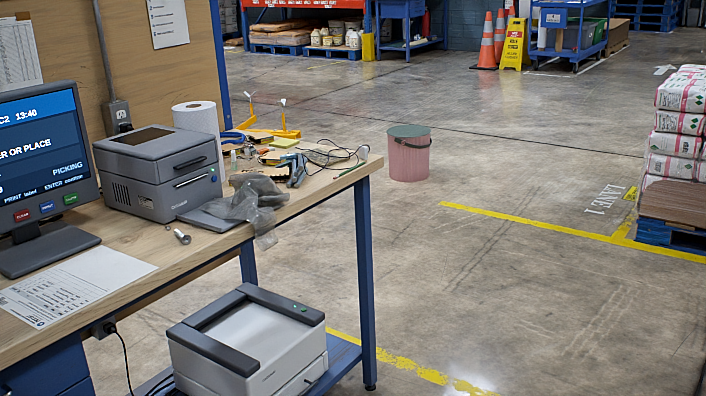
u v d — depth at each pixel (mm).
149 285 1313
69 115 1434
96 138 1914
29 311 1191
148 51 2007
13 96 1327
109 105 1875
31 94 1356
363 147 1931
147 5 1966
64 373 1223
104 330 1997
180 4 2068
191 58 2153
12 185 1361
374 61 8851
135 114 2012
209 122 1725
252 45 10119
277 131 3905
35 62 1715
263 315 2128
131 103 1992
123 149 1541
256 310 2159
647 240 3270
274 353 1928
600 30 7947
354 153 1926
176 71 2112
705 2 10769
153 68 2035
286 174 1785
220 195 1679
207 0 2161
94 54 1856
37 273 1338
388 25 9594
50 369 1196
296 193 1708
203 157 1586
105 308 1233
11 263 1354
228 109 2337
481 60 7965
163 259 1374
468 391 2269
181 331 2003
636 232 3294
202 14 2155
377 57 8880
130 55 1956
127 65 1954
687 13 10711
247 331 2043
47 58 1741
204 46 2189
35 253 1395
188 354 1971
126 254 1405
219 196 1677
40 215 1427
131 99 1989
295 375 2015
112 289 1257
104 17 1859
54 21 1737
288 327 2056
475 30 9120
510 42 7771
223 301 2165
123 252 1416
